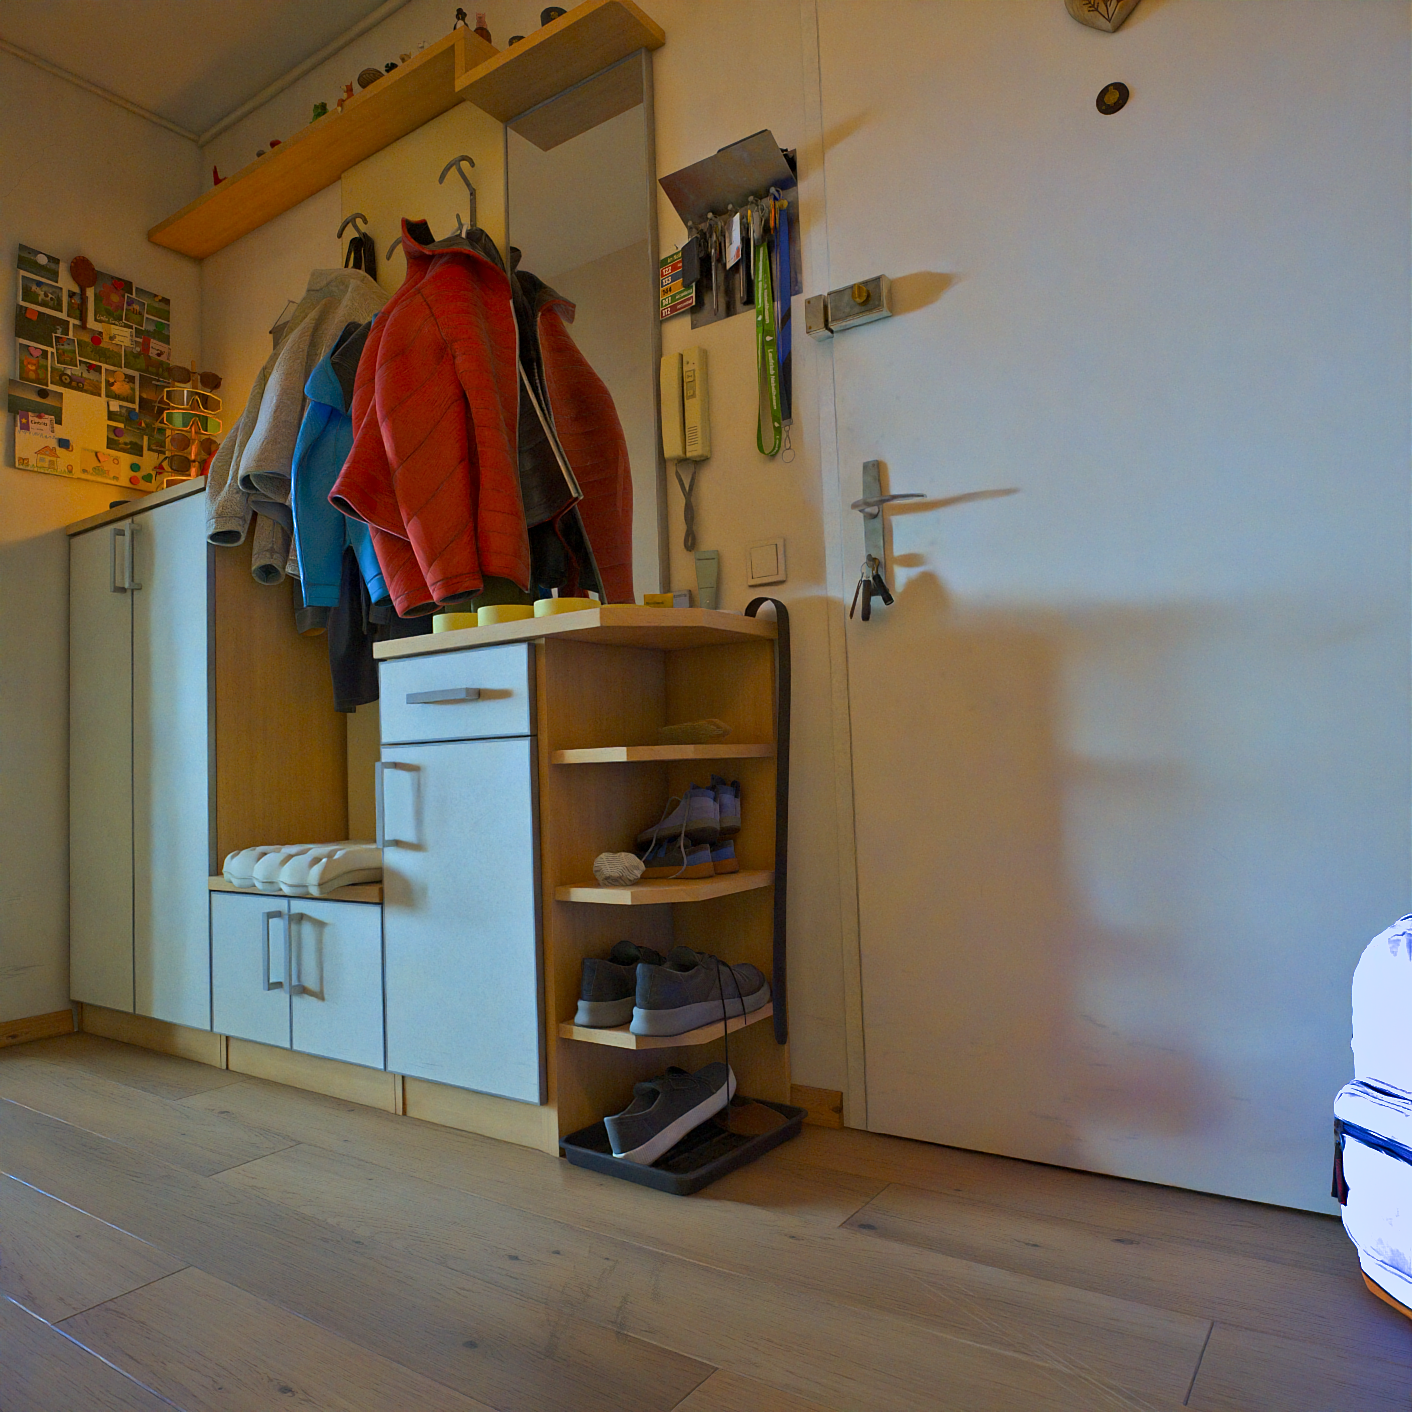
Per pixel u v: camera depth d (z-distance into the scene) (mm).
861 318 1731
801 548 1836
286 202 2755
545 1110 1683
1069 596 1544
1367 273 1334
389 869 1897
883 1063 1695
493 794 1746
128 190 2882
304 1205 1499
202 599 2298
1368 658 1322
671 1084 1639
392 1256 1330
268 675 2397
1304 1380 991
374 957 1915
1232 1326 1092
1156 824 1465
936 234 1684
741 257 1914
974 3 1656
